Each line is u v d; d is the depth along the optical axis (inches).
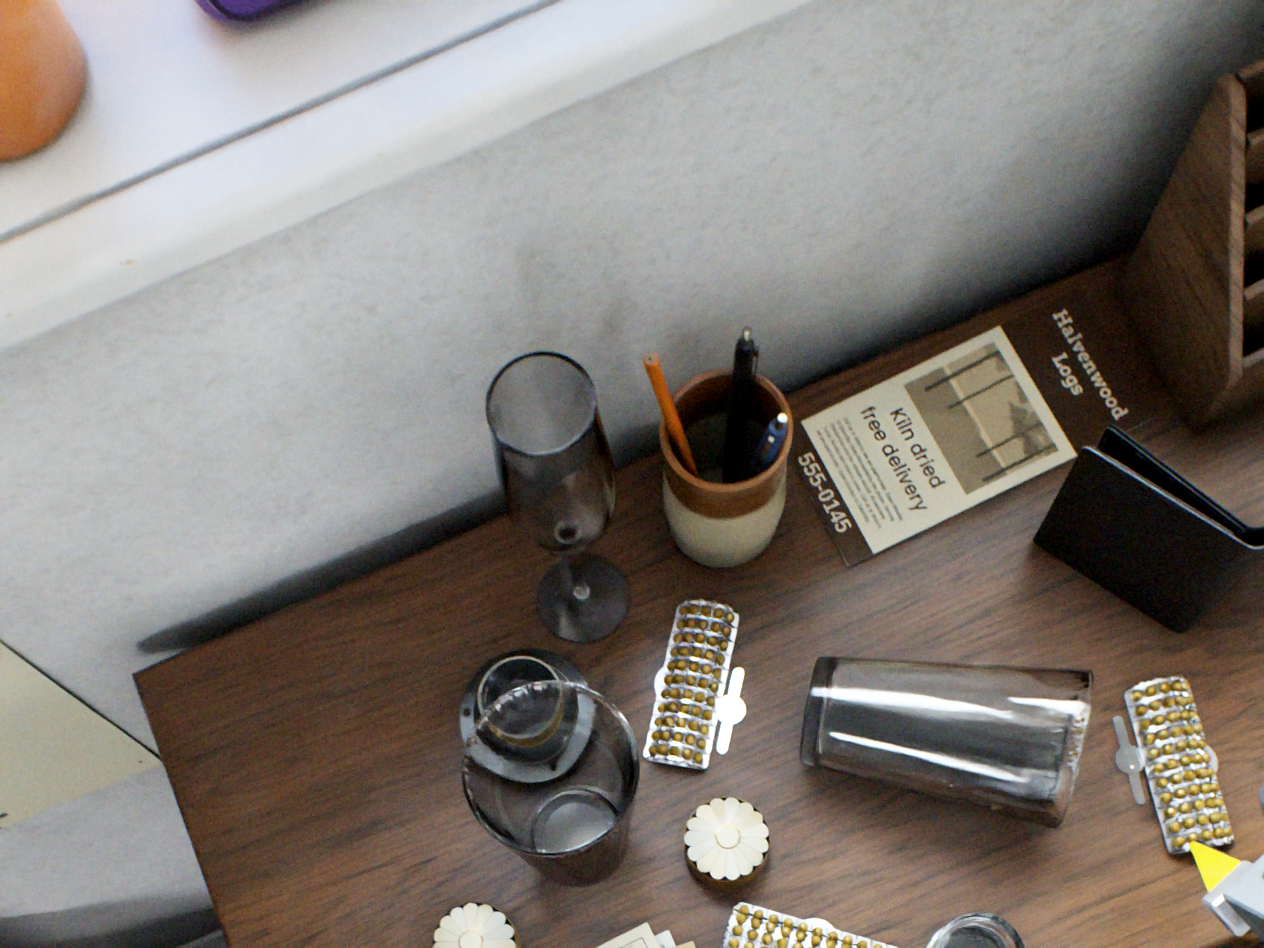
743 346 26.89
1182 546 27.75
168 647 33.97
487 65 20.14
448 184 23.02
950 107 26.22
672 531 31.20
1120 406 31.58
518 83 20.13
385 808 31.62
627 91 22.63
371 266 24.14
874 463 31.90
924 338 32.38
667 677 31.20
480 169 22.98
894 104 25.51
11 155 20.33
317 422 27.76
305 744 32.04
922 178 27.98
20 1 18.67
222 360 24.92
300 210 20.65
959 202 29.28
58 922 49.55
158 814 43.74
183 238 20.32
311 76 20.37
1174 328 30.33
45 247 20.29
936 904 30.16
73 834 42.58
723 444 31.07
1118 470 26.99
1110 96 27.86
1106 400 31.64
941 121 26.51
